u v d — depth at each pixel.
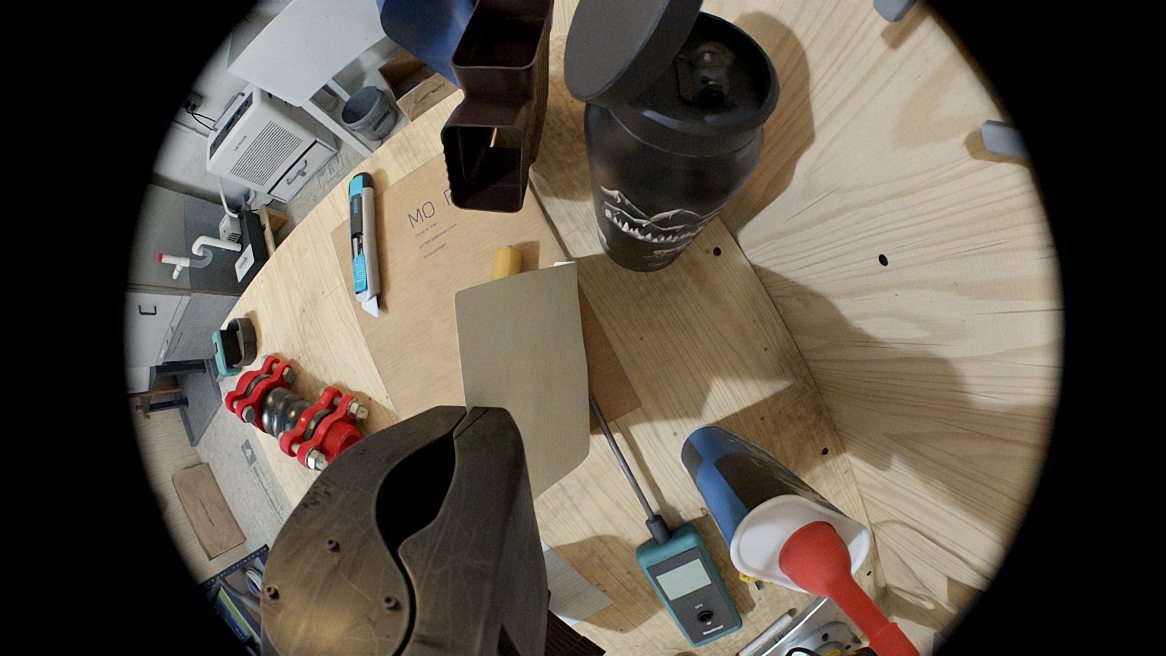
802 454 0.324
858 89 0.104
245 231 0.989
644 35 0.063
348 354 0.341
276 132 0.878
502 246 0.329
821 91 0.126
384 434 0.114
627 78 0.074
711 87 0.103
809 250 0.223
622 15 0.070
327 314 0.342
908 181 0.110
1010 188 0.057
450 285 0.331
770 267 0.294
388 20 0.480
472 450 0.108
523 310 0.196
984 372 0.105
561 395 0.247
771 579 0.162
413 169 0.338
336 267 0.342
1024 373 0.076
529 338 0.203
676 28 0.061
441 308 0.332
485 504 0.086
